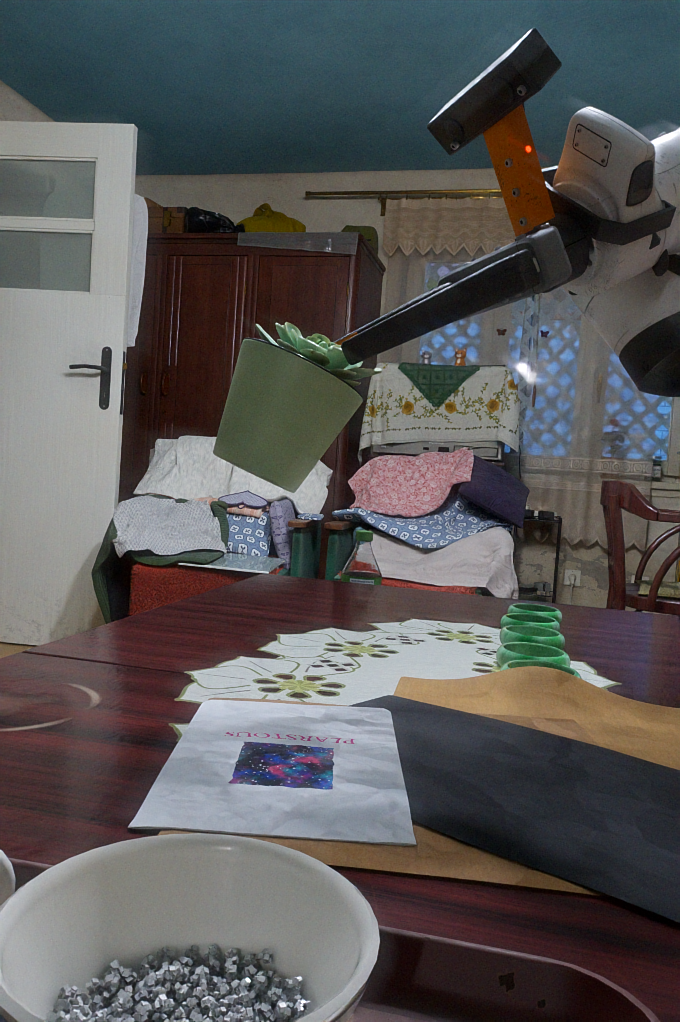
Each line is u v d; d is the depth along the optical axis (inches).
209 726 19.62
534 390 163.04
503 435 142.55
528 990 9.71
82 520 123.99
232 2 114.17
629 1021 9.07
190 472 129.39
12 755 17.42
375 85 135.10
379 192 168.99
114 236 121.49
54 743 18.29
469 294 20.92
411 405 148.94
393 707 22.21
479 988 9.80
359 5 112.69
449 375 146.42
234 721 20.10
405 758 18.33
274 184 179.64
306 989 8.41
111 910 8.89
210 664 26.35
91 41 127.71
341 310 152.10
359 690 24.31
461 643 32.37
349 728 20.03
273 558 113.88
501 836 14.79
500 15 112.84
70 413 123.55
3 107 146.69
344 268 151.70
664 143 24.48
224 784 16.11
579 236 23.50
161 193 186.01
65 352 123.26
